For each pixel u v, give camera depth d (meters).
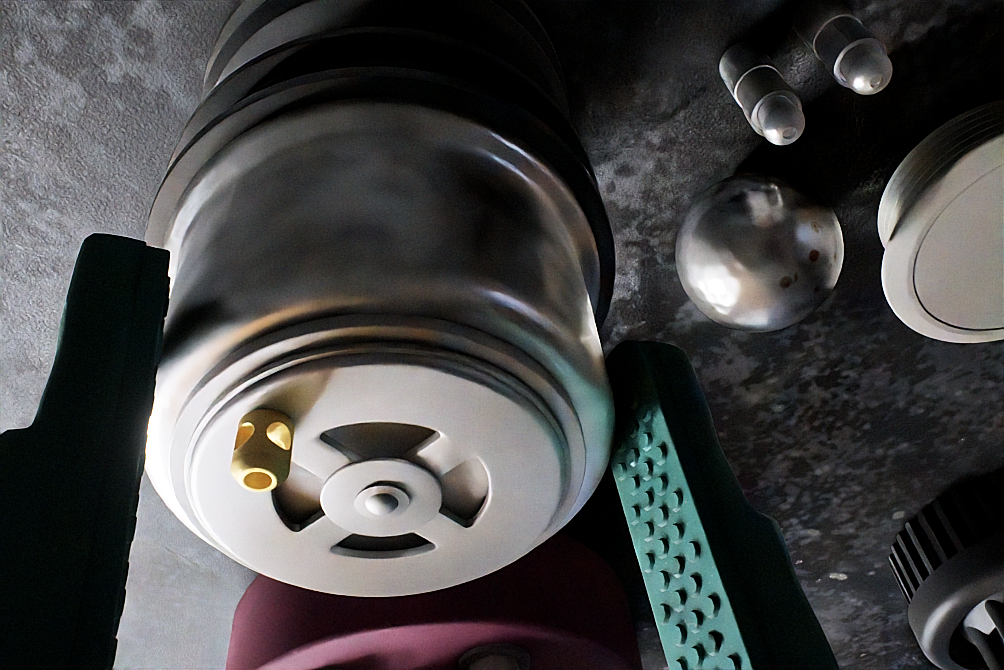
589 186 0.160
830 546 0.367
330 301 0.117
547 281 0.132
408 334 0.118
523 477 0.135
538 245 0.138
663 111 0.229
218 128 0.147
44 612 0.081
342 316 0.118
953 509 0.345
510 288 0.123
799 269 0.215
